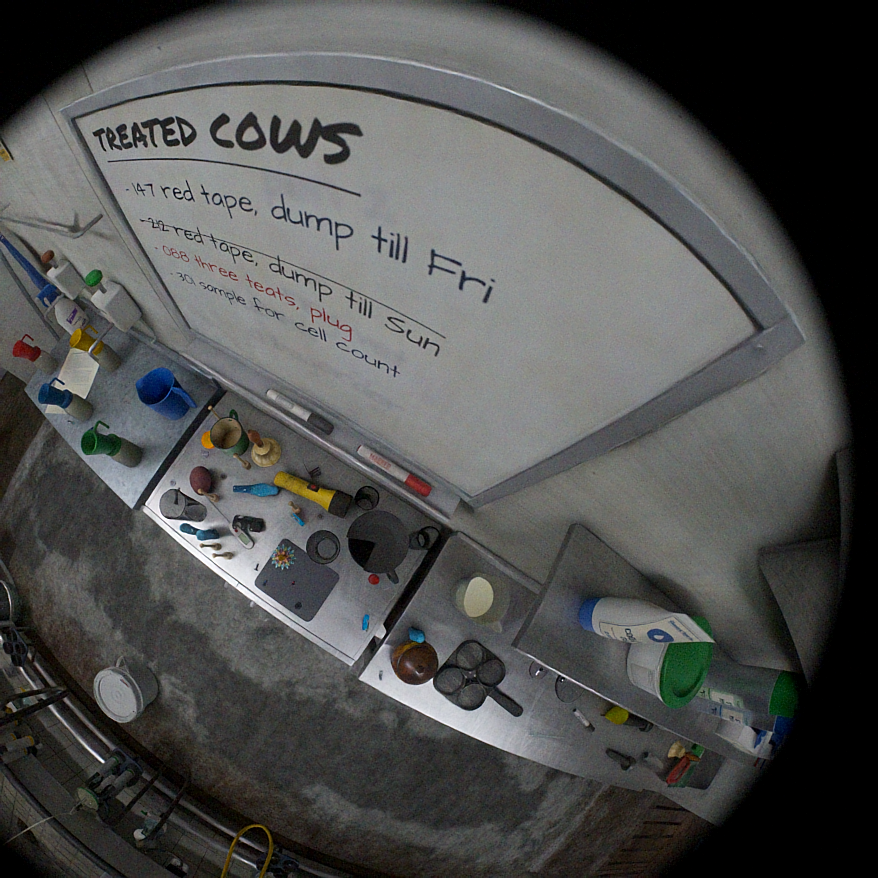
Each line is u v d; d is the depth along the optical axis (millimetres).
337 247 224
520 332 201
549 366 209
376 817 1360
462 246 168
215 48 81
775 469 117
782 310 52
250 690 1532
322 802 1381
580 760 689
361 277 243
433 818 1356
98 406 901
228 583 882
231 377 576
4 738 627
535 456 317
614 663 348
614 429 206
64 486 1734
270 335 430
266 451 824
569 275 140
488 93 71
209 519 836
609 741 699
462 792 1401
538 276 154
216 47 80
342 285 264
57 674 1374
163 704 1481
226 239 276
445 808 1374
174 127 147
